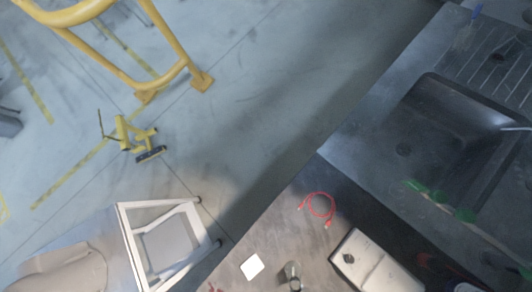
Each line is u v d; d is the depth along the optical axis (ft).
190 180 5.422
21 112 7.269
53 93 7.351
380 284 1.591
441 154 2.752
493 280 1.662
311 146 5.235
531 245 1.700
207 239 4.231
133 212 5.361
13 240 5.614
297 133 5.413
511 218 1.782
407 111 3.022
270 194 4.983
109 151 6.130
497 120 2.266
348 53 6.020
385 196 1.991
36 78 7.772
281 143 5.386
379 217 1.938
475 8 2.506
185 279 4.630
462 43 2.281
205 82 6.327
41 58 8.138
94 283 2.099
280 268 1.920
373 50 5.925
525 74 2.178
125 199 5.521
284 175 5.088
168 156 5.767
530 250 1.691
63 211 5.682
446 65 2.356
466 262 1.727
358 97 5.497
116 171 5.859
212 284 1.961
